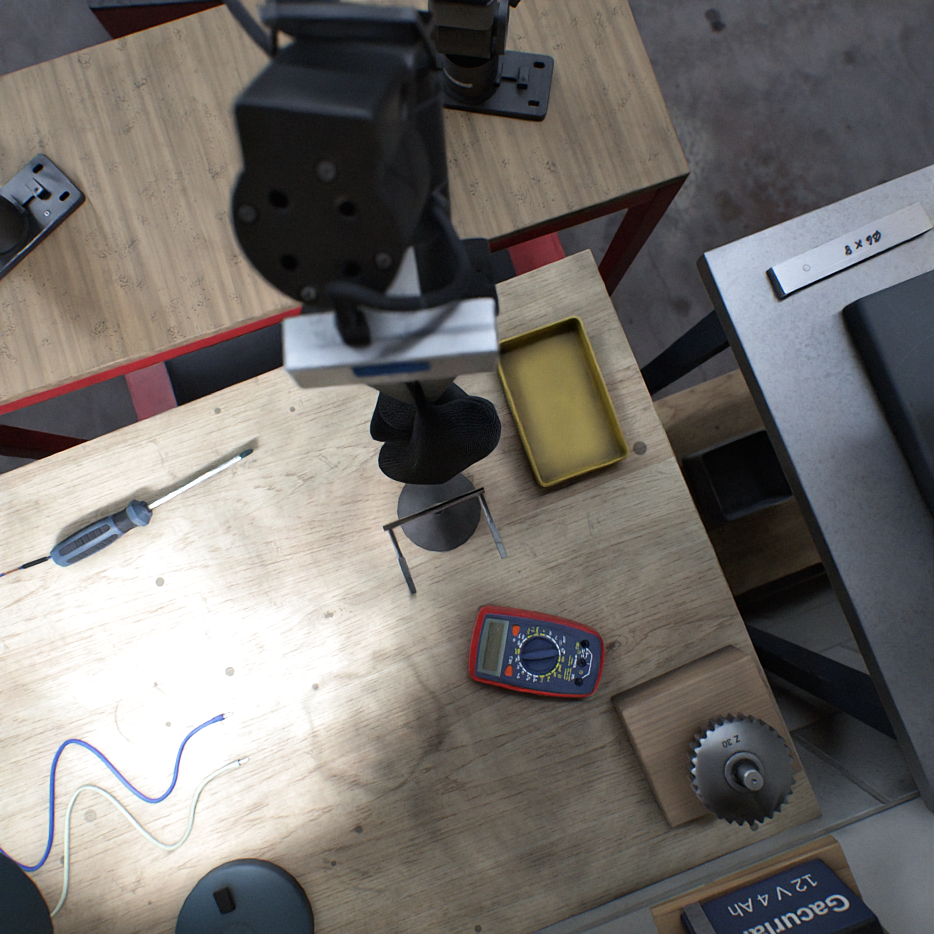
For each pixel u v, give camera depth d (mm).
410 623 658
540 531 663
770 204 1489
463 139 727
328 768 648
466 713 651
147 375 1323
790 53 1516
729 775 526
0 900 323
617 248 938
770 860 467
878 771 676
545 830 641
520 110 718
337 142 187
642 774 644
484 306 259
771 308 607
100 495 671
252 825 645
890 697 583
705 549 660
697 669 622
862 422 598
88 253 722
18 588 665
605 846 639
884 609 585
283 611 660
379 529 665
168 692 655
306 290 227
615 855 639
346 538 665
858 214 613
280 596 661
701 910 447
